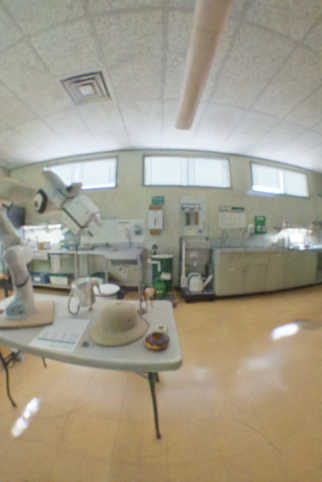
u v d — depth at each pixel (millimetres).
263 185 3337
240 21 528
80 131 2330
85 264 3369
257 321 1940
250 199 3301
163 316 888
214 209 3313
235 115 1928
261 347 1398
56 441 457
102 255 3359
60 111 1715
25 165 3187
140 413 792
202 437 582
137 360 530
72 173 3311
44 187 537
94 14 501
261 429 538
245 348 1437
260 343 1468
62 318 787
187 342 1667
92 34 703
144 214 3313
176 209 3310
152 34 780
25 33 449
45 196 546
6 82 887
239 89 1395
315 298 2261
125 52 972
